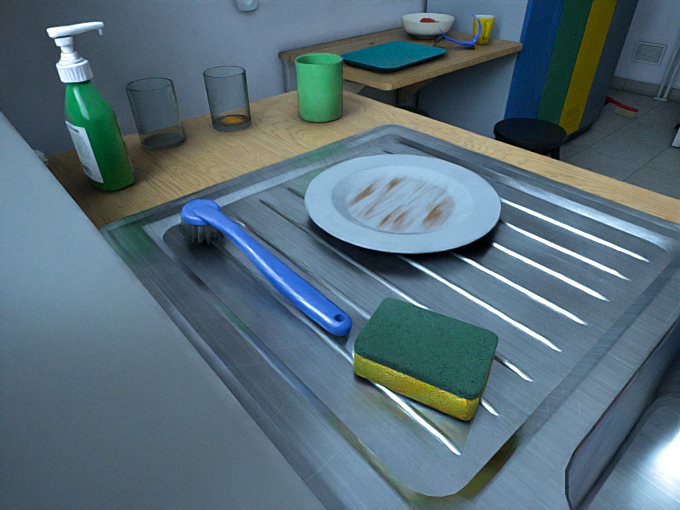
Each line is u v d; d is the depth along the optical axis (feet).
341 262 1.558
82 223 0.837
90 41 4.712
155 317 0.635
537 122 6.536
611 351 1.195
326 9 6.391
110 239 1.648
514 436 1.024
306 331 1.301
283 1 5.916
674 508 1.414
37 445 0.483
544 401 1.098
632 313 1.317
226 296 1.427
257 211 1.839
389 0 7.059
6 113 4.515
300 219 1.784
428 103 8.333
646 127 10.152
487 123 7.576
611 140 9.610
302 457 0.974
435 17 6.987
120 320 0.632
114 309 0.650
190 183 2.016
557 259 1.550
